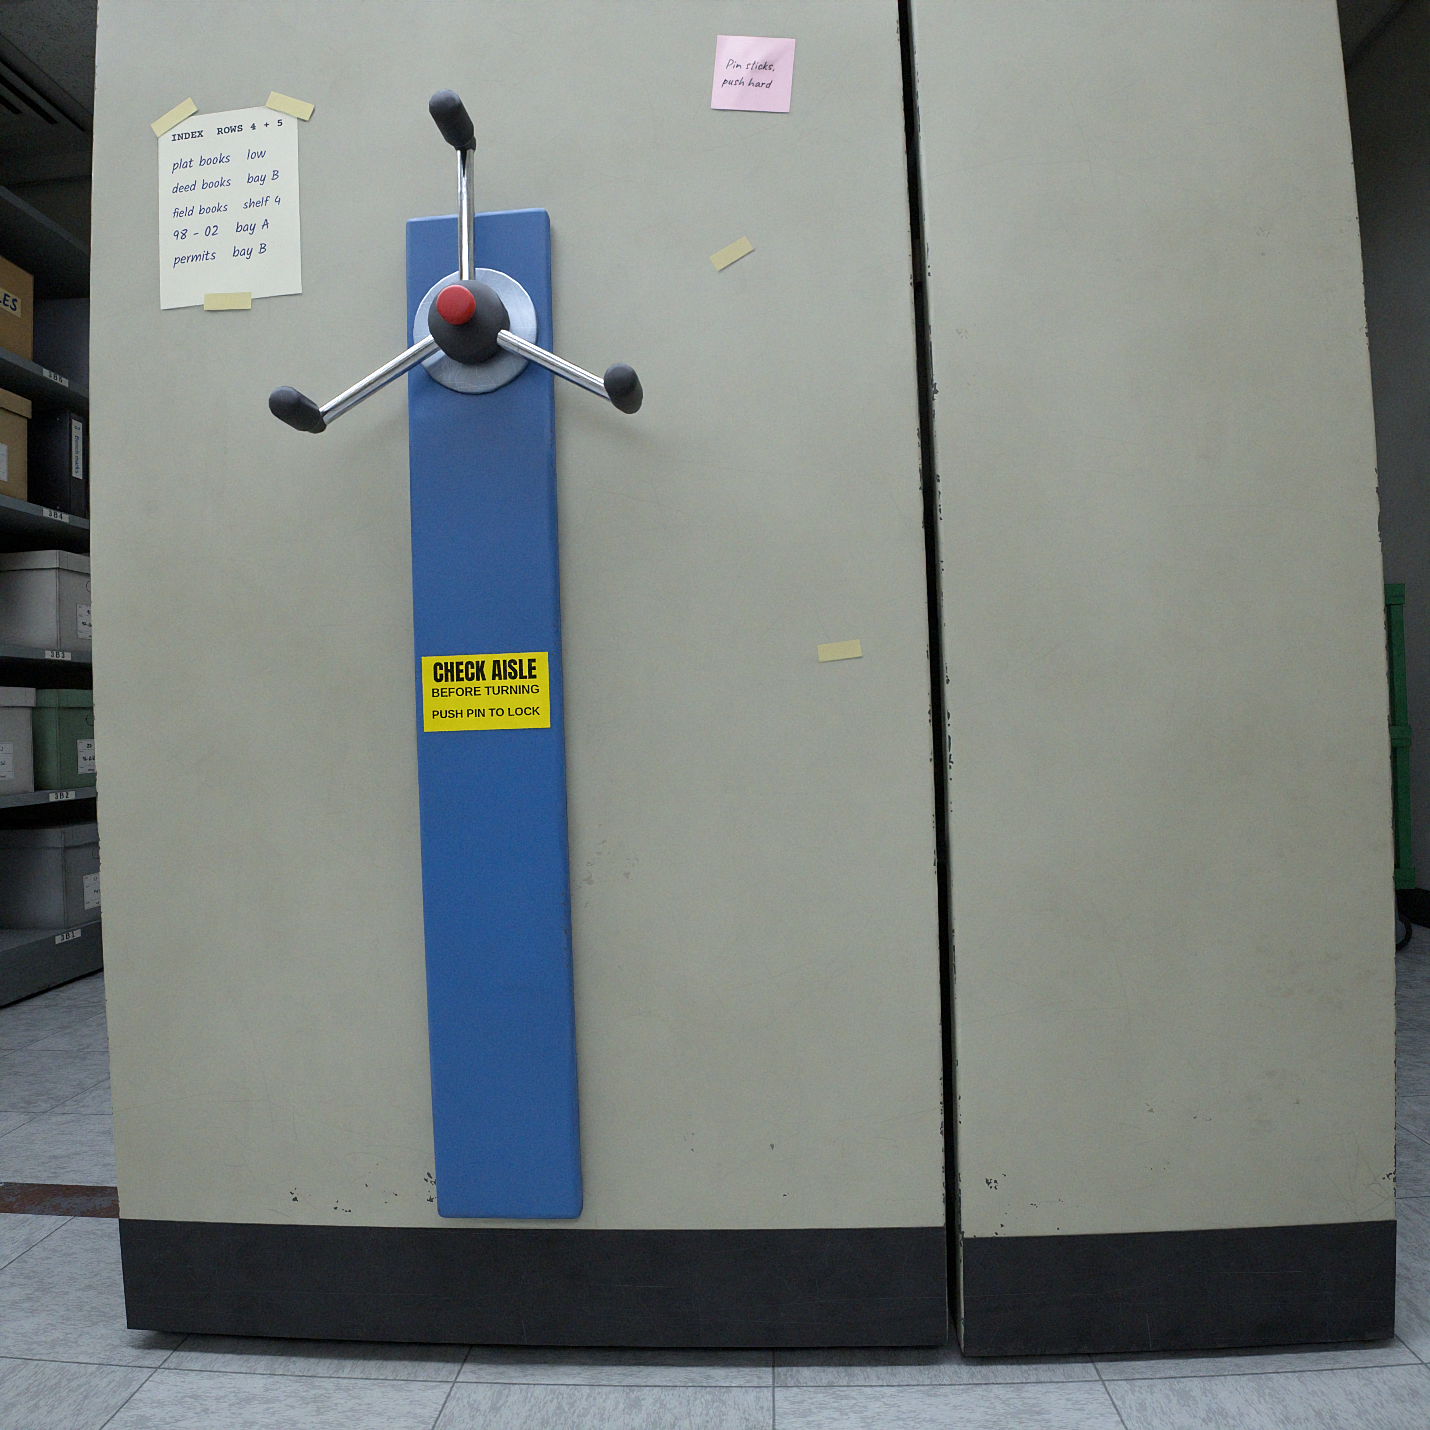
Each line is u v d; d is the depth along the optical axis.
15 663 2.412
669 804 0.900
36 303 2.587
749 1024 0.894
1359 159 2.577
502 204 0.912
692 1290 0.894
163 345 0.930
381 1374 0.894
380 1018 0.914
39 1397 0.851
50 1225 1.174
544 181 0.910
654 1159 0.898
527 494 0.887
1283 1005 0.867
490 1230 0.905
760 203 0.898
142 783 0.929
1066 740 0.880
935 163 0.890
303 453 0.921
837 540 0.893
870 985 0.888
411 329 0.894
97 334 0.934
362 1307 0.912
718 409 0.899
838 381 0.893
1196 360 0.875
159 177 0.931
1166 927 0.874
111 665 0.931
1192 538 0.875
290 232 0.923
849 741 0.891
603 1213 0.901
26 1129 1.473
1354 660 0.866
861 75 0.894
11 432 2.241
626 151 0.906
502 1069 0.885
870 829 0.889
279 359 0.923
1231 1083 0.869
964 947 0.884
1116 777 0.877
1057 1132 0.878
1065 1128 0.878
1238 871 0.870
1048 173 0.884
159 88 0.933
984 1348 0.879
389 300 0.918
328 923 0.917
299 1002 0.918
